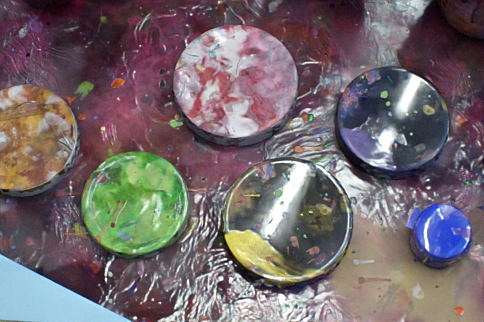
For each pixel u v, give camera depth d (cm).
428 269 67.7
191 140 71.0
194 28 74.1
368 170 69.4
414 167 68.5
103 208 68.2
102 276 67.6
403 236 68.5
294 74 71.0
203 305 66.9
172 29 74.1
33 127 69.9
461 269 67.7
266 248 66.6
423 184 69.9
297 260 66.3
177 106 70.8
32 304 66.4
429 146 69.1
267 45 71.9
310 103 72.0
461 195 69.6
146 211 68.1
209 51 71.7
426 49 73.6
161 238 67.4
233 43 72.0
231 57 71.6
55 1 73.4
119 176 69.0
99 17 74.5
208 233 68.6
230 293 67.2
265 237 66.8
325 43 73.7
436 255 65.5
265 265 66.2
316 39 73.8
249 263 66.1
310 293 67.2
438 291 67.2
